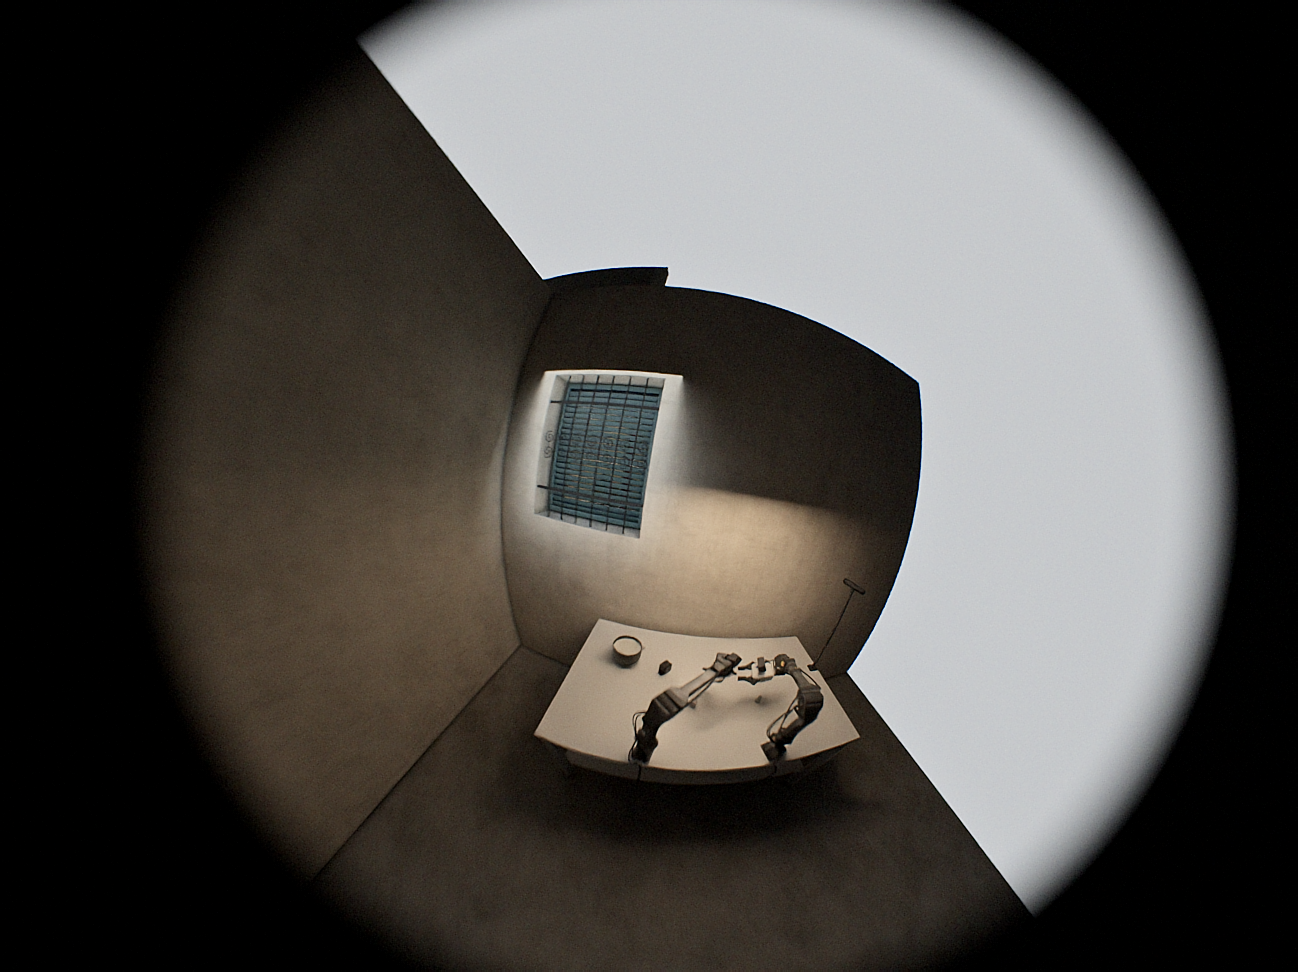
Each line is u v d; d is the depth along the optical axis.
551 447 1.418
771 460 1.265
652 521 1.298
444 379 0.602
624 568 1.325
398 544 0.443
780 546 1.307
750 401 1.237
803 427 1.245
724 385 1.231
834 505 1.284
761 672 0.727
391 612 0.329
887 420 1.225
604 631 1.189
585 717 0.539
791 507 1.287
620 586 1.336
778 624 1.360
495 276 0.588
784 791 0.410
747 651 1.165
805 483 1.274
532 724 0.706
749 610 1.347
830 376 1.210
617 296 1.171
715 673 0.581
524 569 1.340
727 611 1.347
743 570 1.321
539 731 0.389
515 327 0.965
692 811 0.348
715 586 1.331
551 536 1.314
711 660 1.074
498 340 0.874
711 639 1.287
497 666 1.018
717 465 1.270
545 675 1.201
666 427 1.254
